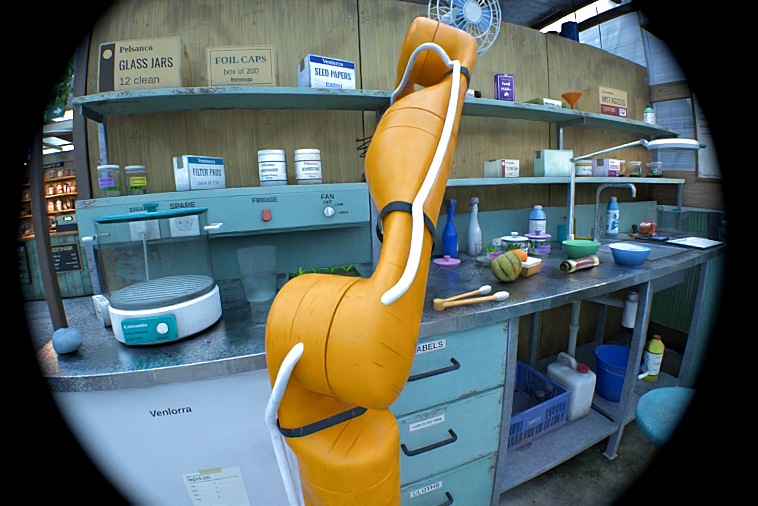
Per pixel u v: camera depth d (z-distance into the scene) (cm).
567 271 100.2
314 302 21.3
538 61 149.9
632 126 154.7
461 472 84.3
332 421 22.9
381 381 19.0
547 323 177.8
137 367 52.9
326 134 123.1
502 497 107.2
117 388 50.9
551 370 128.5
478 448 84.7
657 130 160.9
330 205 102.6
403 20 125.5
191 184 91.3
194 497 61.6
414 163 27.2
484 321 74.3
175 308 62.2
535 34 147.1
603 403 127.9
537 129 155.2
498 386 84.5
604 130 171.7
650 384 134.1
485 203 151.3
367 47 122.8
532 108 124.8
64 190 485.0
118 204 82.9
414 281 22.9
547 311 176.2
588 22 216.5
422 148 28.3
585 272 99.8
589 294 85.7
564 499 100.9
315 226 104.0
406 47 40.8
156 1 95.8
